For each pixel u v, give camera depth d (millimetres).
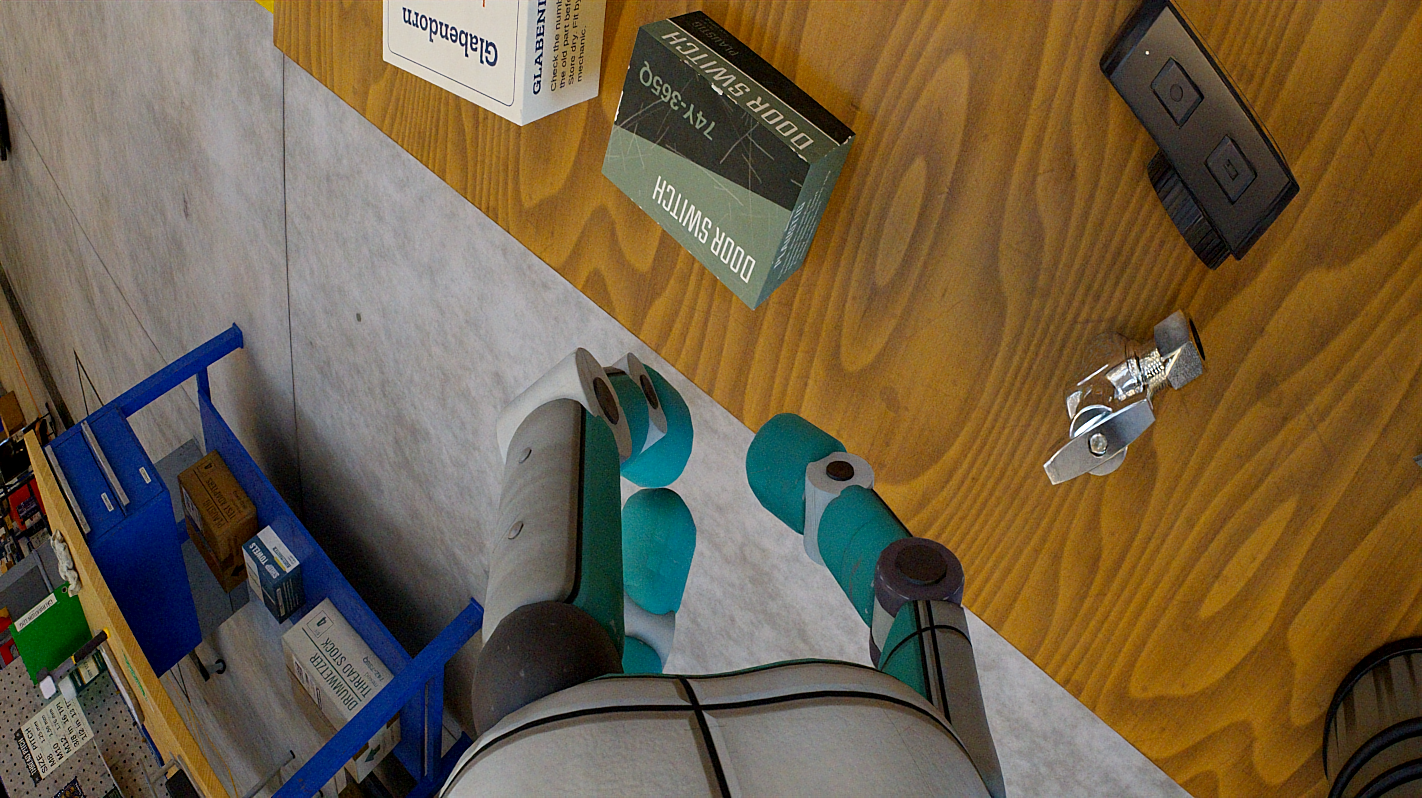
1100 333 300
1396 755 218
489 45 359
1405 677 236
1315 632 276
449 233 1809
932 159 320
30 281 5517
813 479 150
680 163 333
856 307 365
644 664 151
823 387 390
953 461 361
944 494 370
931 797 61
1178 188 224
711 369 427
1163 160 230
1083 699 359
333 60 530
